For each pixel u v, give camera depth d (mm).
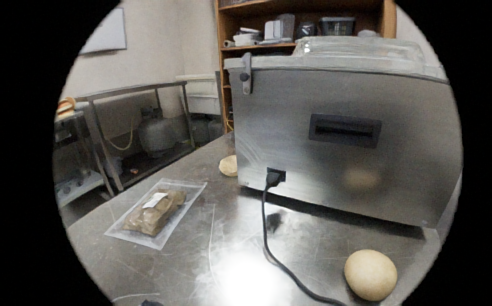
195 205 455
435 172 288
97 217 402
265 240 325
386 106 286
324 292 260
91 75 1516
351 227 379
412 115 273
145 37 1953
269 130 397
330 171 377
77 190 1211
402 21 980
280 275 290
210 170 616
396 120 287
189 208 445
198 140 2572
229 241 356
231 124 2259
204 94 2250
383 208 358
